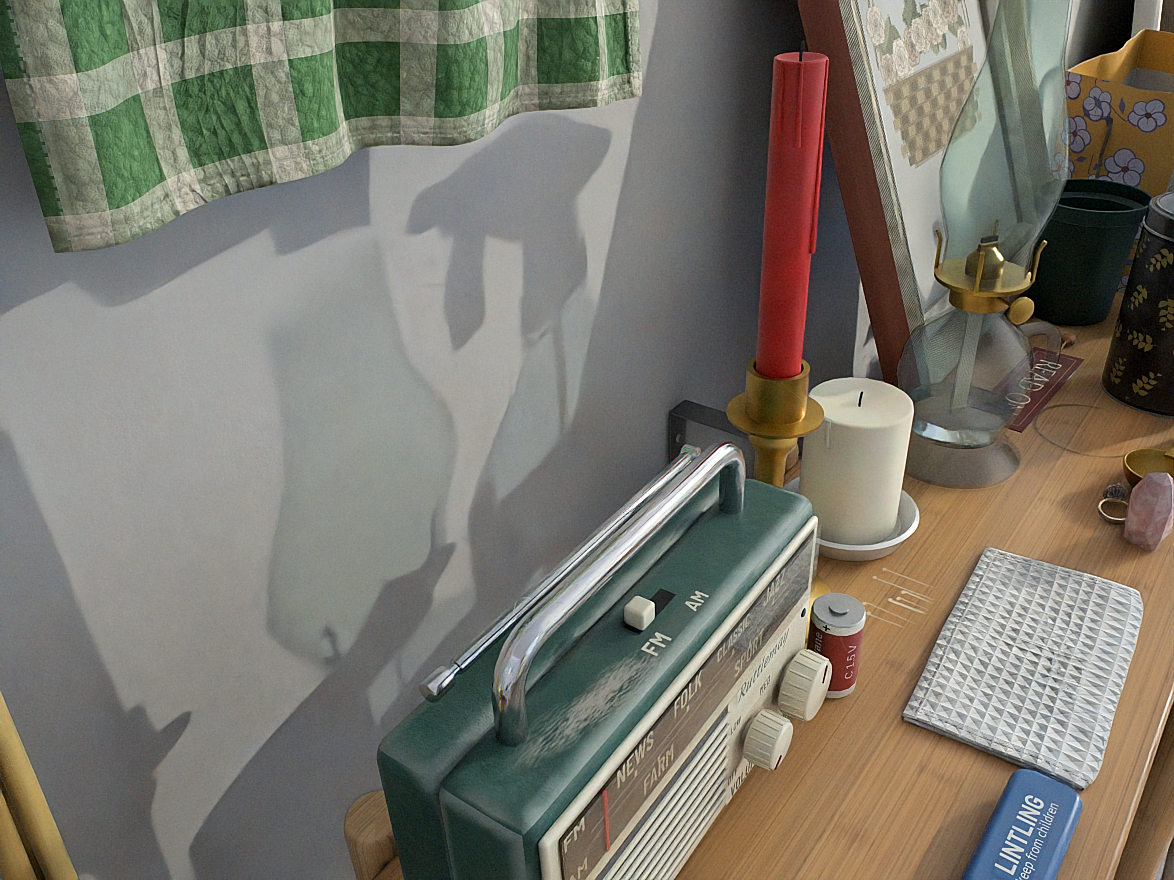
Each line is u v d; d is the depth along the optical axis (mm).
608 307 665
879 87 713
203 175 325
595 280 643
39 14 263
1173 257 654
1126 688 488
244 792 524
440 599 612
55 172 282
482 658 349
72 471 392
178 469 431
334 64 358
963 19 829
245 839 535
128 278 386
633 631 357
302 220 444
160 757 471
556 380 642
